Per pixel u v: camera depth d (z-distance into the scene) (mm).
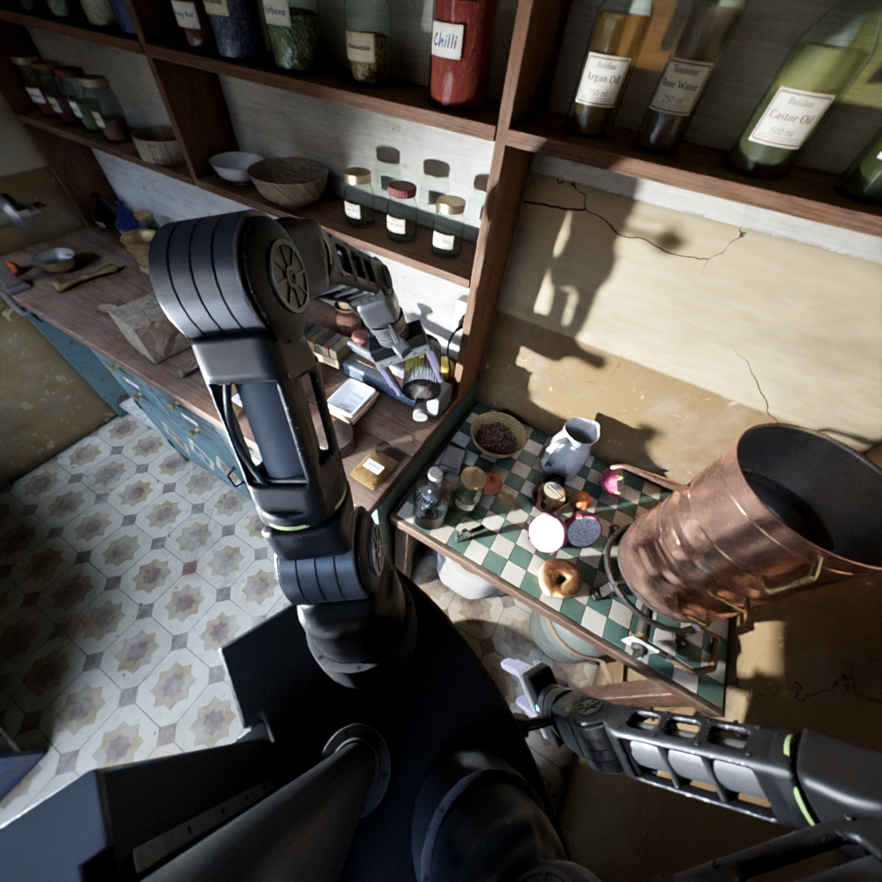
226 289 249
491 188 624
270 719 475
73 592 1435
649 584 733
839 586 656
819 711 584
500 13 590
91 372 1743
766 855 266
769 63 491
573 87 604
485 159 740
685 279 709
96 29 848
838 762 310
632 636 768
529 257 834
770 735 364
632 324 816
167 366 1051
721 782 376
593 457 1130
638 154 516
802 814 318
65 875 187
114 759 1154
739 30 486
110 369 1196
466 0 515
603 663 1162
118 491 1705
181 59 761
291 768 448
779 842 270
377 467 867
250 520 1662
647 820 801
